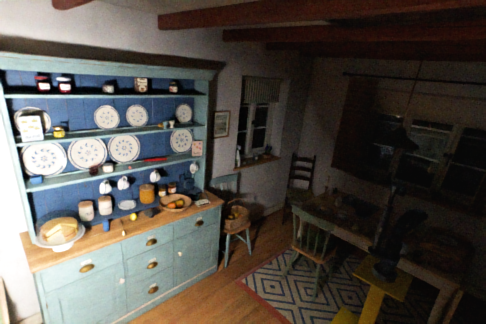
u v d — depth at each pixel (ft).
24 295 6.667
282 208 14.431
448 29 4.486
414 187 10.374
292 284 9.221
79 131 6.141
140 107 7.162
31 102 5.526
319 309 8.325
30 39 5.257
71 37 5.690
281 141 12.490
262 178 12.336
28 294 6.724
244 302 8.342
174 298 8.242
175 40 7.331
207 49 8.133
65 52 5.697
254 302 8.377
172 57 7.426
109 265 6.356
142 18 6.559
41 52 5.427
